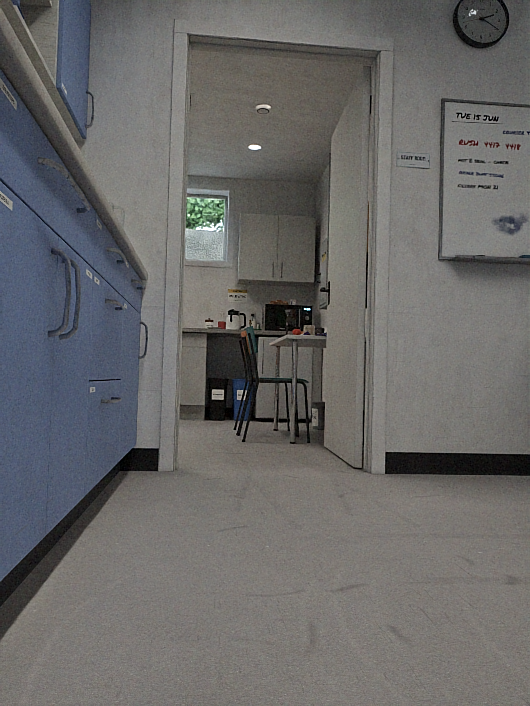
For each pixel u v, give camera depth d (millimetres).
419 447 2910
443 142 2963
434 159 2973
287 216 6337
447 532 1797
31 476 1067
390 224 2937
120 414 2188
